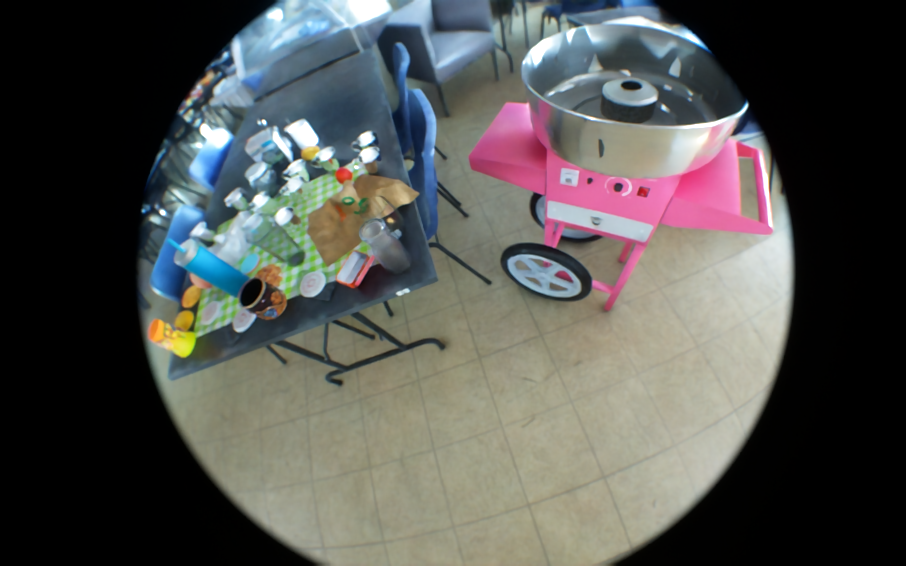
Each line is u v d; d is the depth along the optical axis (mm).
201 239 914
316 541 1015
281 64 1568
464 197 1822
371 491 1098
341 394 1340
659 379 1086
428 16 2184
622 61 759
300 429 1289
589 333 1244
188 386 1550
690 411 999
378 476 1124
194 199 2758
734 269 1223
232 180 1169
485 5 1949
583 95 780
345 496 1103
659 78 735
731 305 1150
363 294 695
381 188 833
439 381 1279
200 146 3610
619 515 885
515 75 2484
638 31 674
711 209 611
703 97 649
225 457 1275
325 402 1335
